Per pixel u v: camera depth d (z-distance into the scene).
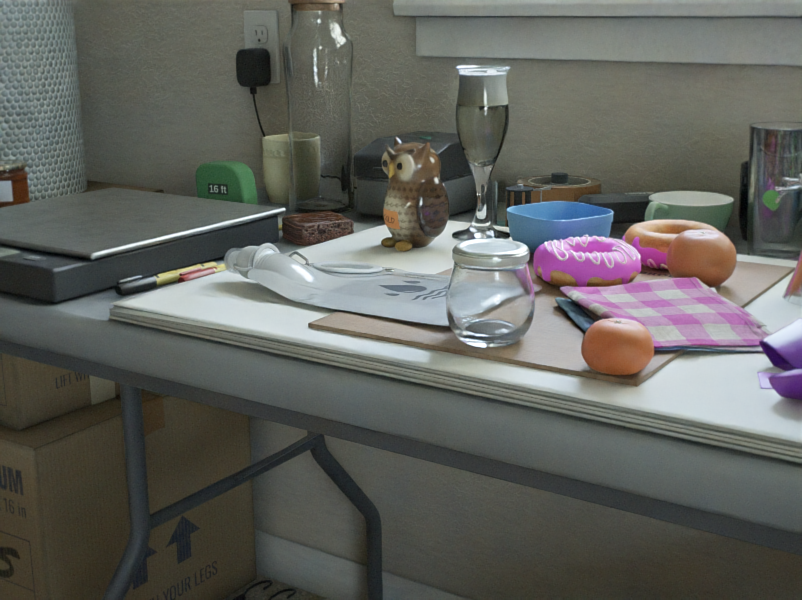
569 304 1.010
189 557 1.953
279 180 1.656
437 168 1.268
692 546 1.632
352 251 1.285
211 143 1.986
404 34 1.718
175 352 1.019
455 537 1.871
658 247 1.153
